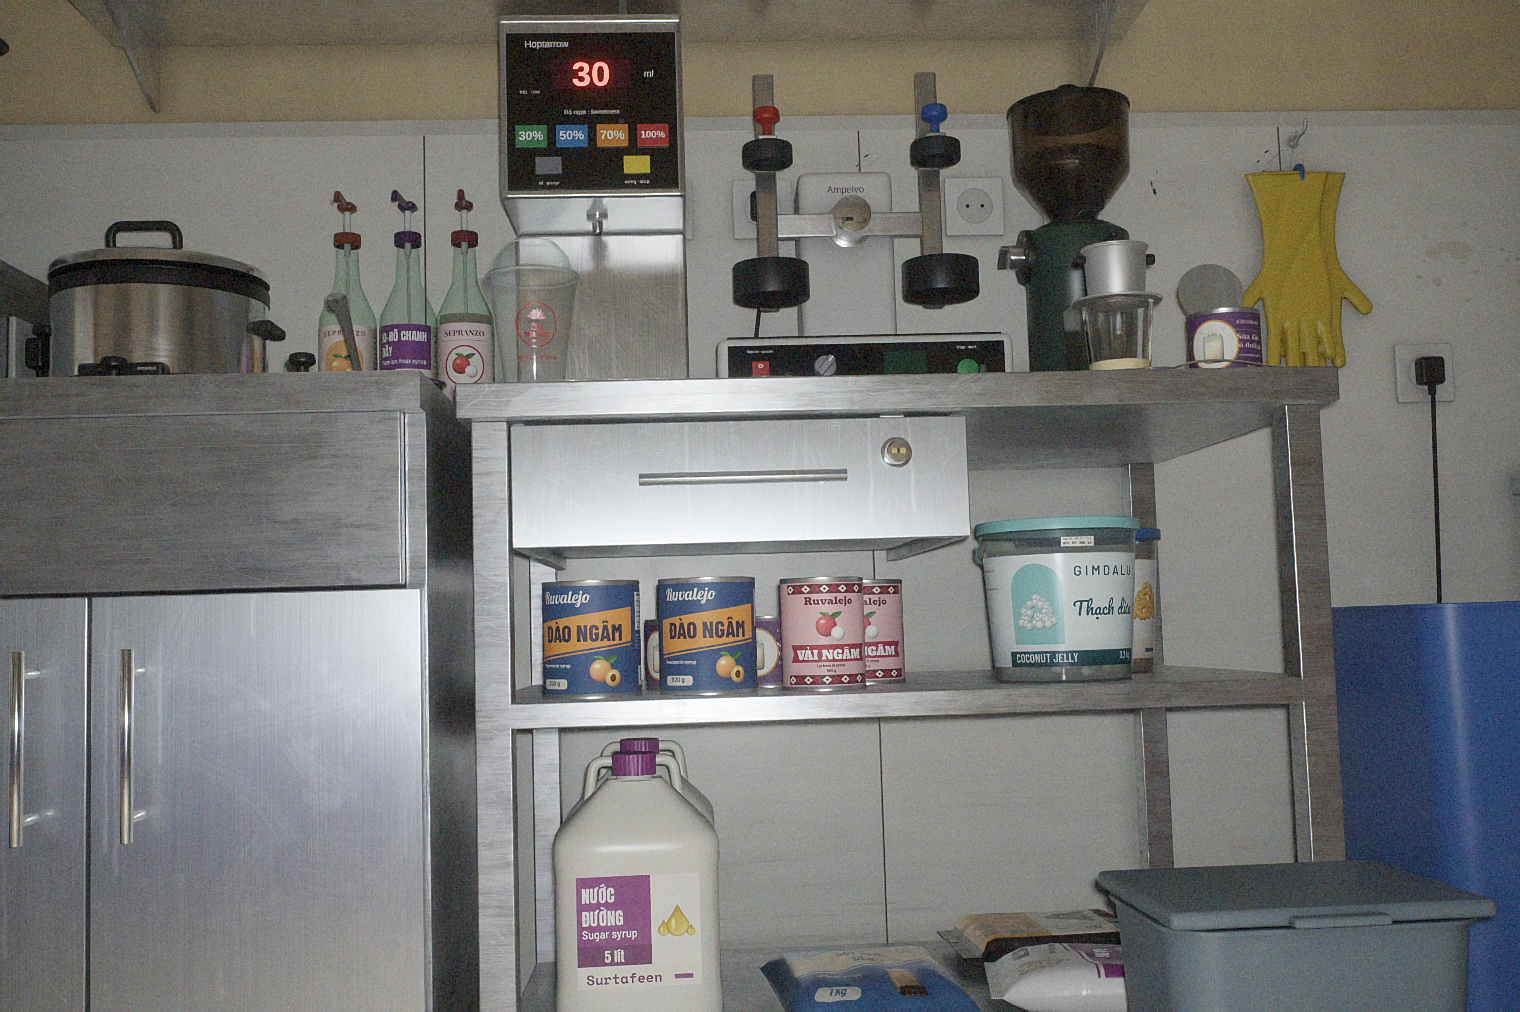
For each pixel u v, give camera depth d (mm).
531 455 1472
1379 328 2149
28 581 1351
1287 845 2079
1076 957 1643
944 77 2158
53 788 1335
